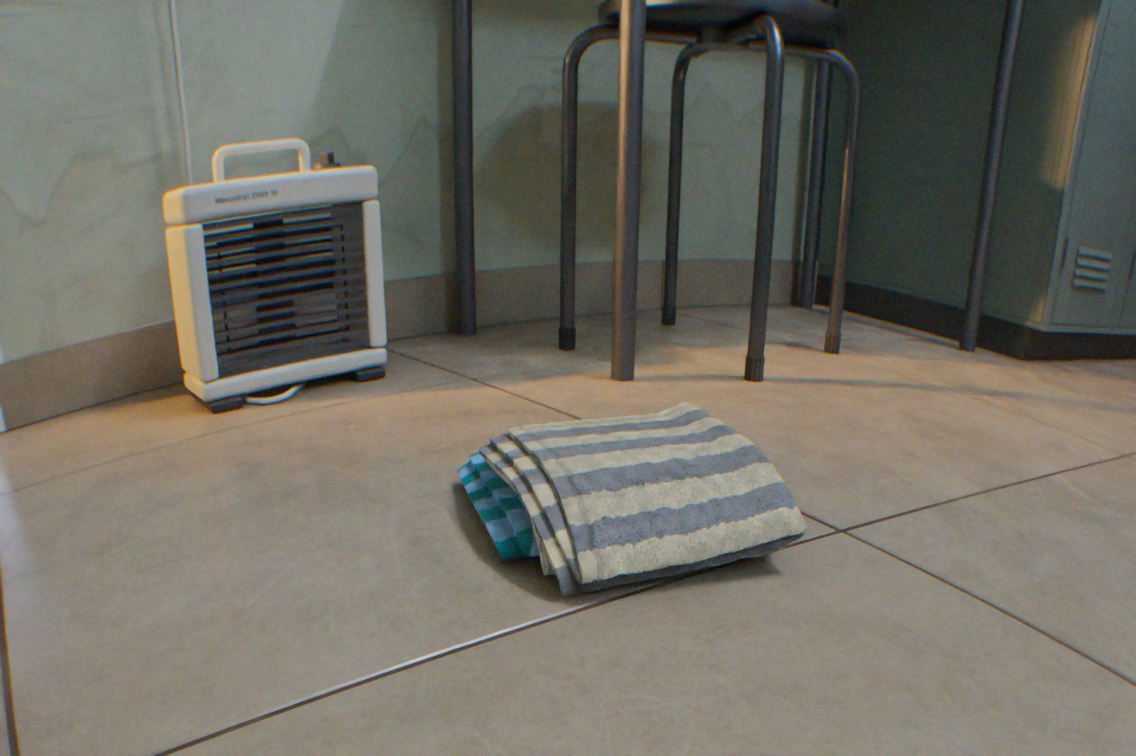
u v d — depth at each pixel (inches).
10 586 20.14
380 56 34.70
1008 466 28.68
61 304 32.95
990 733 15.18
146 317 35.84
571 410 31.48
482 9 35.81
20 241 30.26
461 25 34.24
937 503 24.95
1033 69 38.64
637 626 18.00
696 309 53.66
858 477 26.29
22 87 26.98
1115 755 14.70
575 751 14.57
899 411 33.78
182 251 28.77
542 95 40.51
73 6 26.42
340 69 34.07
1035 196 42.33
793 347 43.94
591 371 37.01
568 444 20.39
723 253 53.42
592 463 19.56
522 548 19.92
